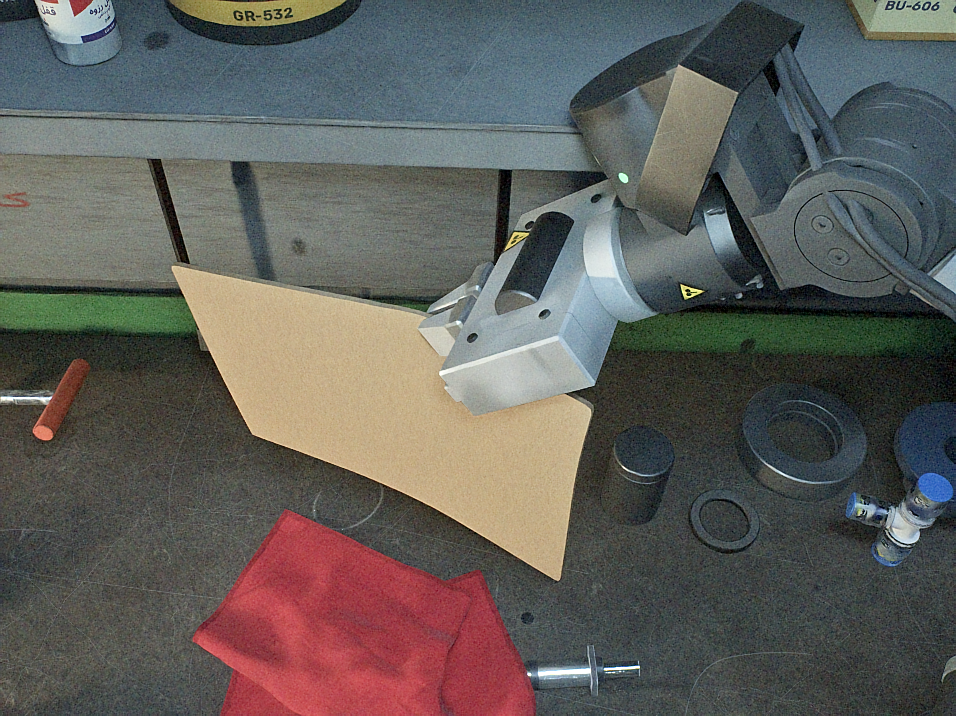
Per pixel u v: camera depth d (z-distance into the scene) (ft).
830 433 2.849
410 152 1.544
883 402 2.993
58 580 2.523
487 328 1.545
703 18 1.722
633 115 1.272
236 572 2.552
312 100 1.526
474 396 1.538
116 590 2.509
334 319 1.898
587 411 1.705
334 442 2.338
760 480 2.771
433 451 2.130
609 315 1.508
